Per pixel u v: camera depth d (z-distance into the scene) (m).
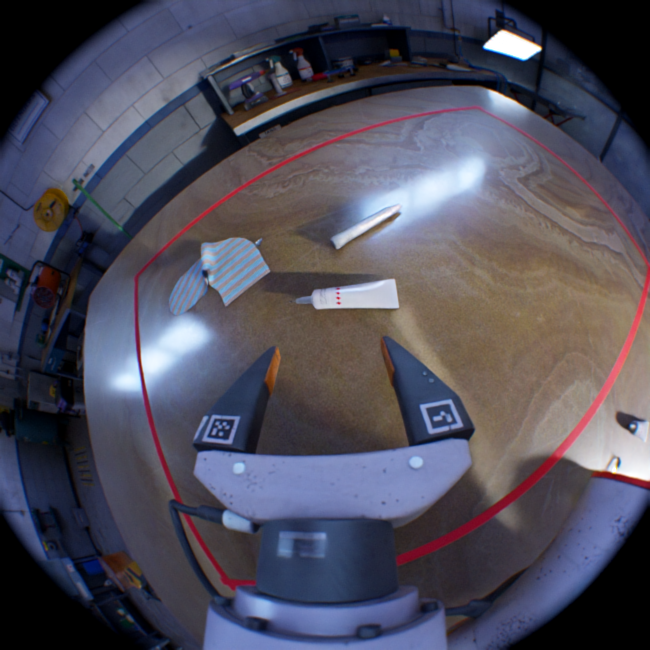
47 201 0.449
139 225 1.157
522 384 0.178
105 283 0.488
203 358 0.288
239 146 1.098
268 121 0.676
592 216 0.181
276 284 0.291
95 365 0.387
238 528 0.064
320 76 0.656
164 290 0.360
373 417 0.215
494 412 0.181
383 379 0.224
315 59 0.660
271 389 0.147
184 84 0.558
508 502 0.139
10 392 0.790
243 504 0.064
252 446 0.105
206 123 0.851
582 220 0.190
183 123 0.774
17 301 0.604
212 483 0.072
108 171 0.711
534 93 0.491
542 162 0.242
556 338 0.176
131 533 0.225
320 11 0.358
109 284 0.472
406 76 0.580
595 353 0.146
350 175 0.326
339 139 0.375
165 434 0.270
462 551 0.133
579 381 0.149
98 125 0.434
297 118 0.711
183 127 0.796
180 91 0.585
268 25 0.399
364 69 0.668
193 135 0.877
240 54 0.462
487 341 0.204
